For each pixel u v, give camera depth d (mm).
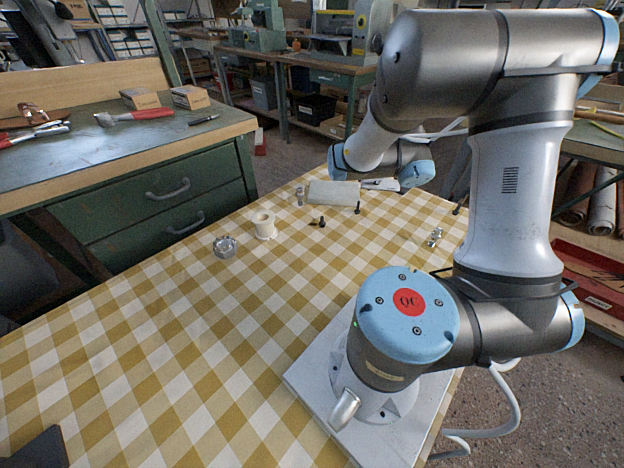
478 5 3099
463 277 247
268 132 2907
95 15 3330
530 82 186
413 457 290
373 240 574
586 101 956
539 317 215
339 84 1849
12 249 901
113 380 358
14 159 505
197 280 487
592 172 1742
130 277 491
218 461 296
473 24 167
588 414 928
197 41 2873
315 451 303
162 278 490
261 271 505
